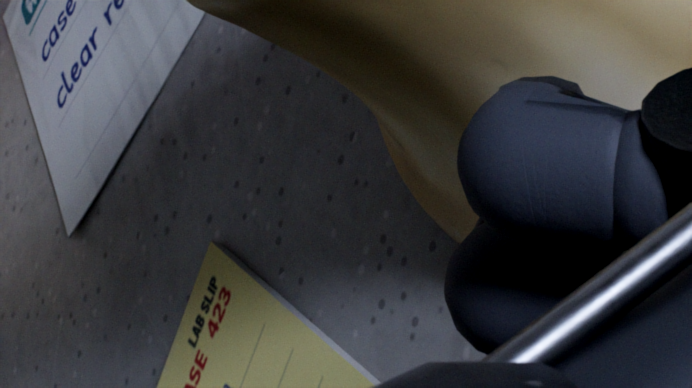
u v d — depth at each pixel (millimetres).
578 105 111
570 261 122
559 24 173
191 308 265
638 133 108
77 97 318
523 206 112
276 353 242
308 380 234
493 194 113
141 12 304
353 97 243
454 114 184
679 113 108
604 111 110
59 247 314
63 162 317
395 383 67
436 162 197
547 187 110
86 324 298
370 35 174
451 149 191
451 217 205
